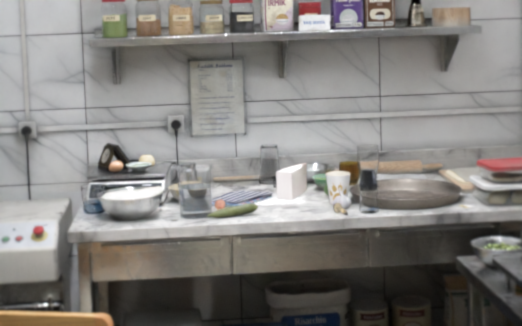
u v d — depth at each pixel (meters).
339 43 4.148
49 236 3.565
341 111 4.171
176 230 3.325
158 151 4.123
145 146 4.117
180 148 4.129
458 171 3.972
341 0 3.981
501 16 4.194
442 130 4.212
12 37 4.039
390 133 4.195
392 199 3.448
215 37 3.834
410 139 4.204
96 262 3.340
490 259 2.854
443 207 3.480
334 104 4.166
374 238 3.410
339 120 4.174
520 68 4.218
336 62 4.153
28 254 3.512
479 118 4.221
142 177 3.719
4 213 3.765
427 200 3.446
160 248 3.323
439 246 3.431
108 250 3.310
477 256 2.895
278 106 4.148
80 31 4.059
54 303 3.519
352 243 3.405
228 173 4.111
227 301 4.197
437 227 3.424
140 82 4.094
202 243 3.334
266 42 4.123
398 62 4.174
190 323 3.688
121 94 4.092
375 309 4.010
